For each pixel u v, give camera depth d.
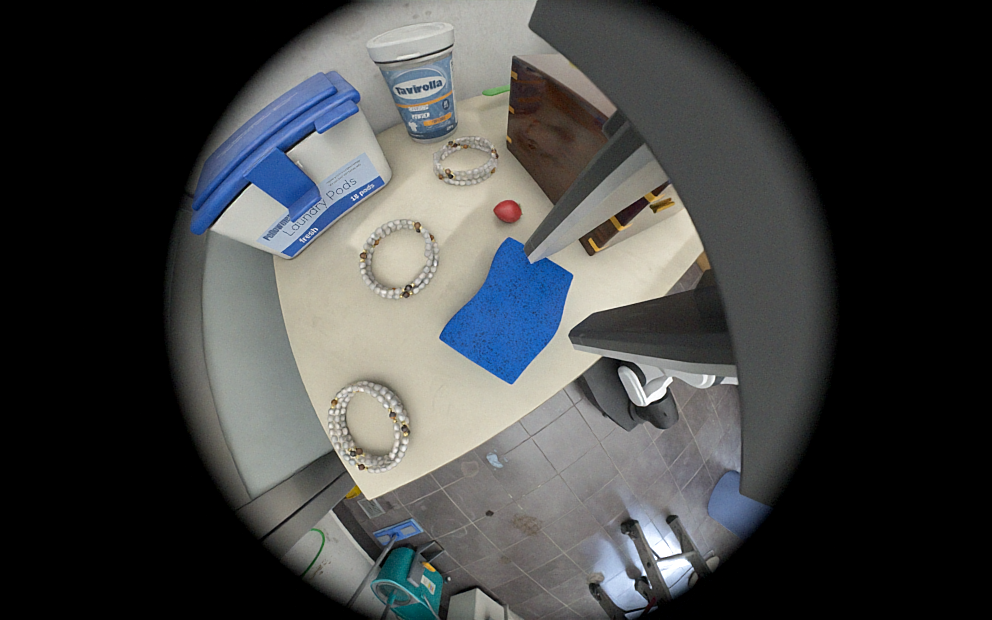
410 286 0.151
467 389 0.147
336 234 0.171
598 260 0.176
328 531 0.533
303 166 0.103
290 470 0.106
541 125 0.133
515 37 0.169
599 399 0.777
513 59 0.104
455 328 0.130
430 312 0.159
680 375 0.405
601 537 0.742
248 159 0.069
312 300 0.155
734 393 0.954
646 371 0.611
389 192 0.184
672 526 0.686
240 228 0.093
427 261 0.156
